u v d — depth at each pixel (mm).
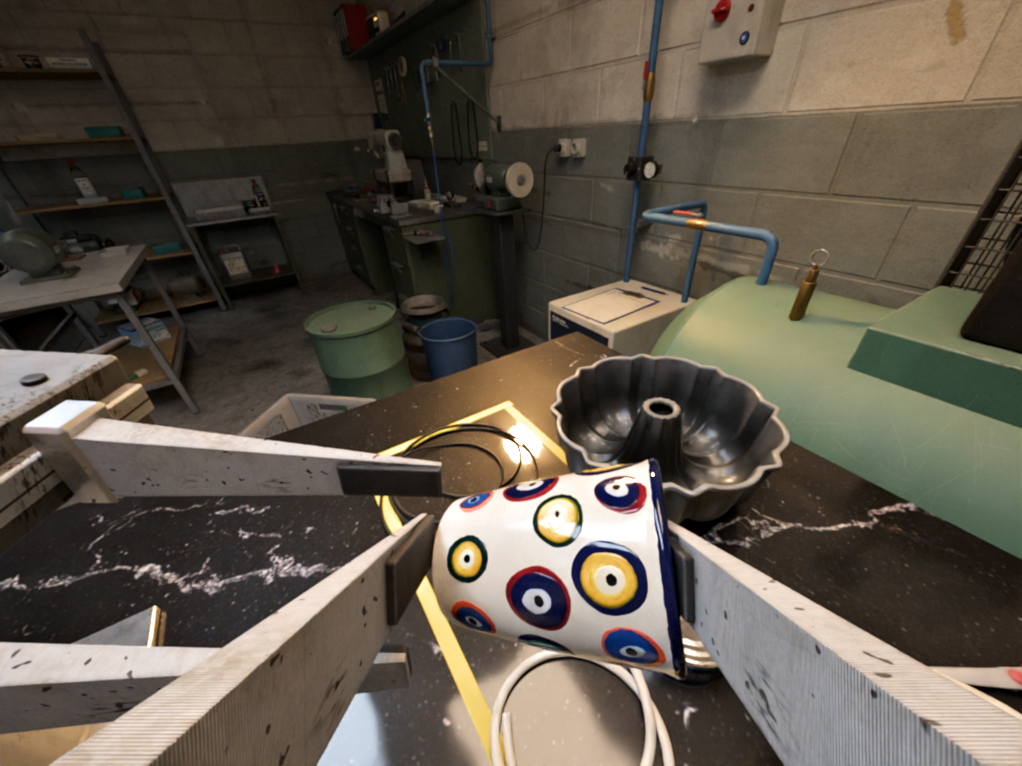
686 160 1429
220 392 2336
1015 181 694
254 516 481
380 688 83
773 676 50
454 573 97
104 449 115
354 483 123
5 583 422
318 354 1614
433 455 556
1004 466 569
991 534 568
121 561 437
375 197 3239
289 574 414
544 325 2621
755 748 282
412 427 612
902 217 1012
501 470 519
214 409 2188
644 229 1686
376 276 3568
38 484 115
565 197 2022
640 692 302
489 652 342
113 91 2588
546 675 326
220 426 2051
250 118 3300
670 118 1424
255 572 418
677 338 969
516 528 94
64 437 111
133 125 2719
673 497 378
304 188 3724
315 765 50
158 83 2941
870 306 832
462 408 647
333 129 3631
